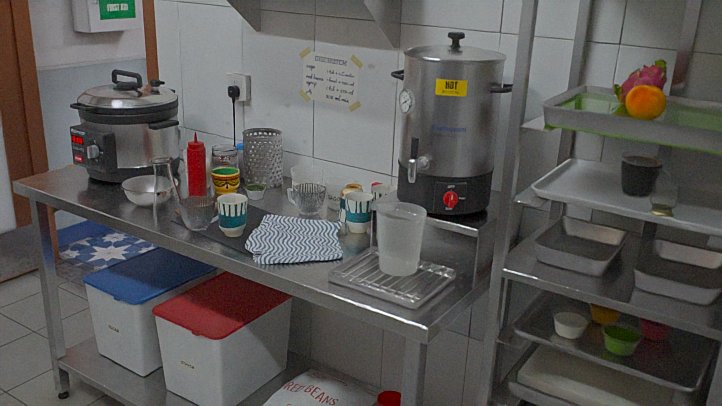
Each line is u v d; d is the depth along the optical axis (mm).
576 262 1479
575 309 1611
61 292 3195
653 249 1571
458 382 2150
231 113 2391
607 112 1400
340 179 2199
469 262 1713
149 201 1946
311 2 2078
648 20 1570
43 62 3368
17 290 3197
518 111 1380
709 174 1585
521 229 1889
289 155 2292
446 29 1856
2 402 2418
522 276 1475
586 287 1426
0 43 2996
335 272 1610
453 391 2171
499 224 1472
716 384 1304
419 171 1623
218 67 2367
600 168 1662
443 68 1520
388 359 2288
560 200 1437
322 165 2225
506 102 1814
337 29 2051
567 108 1349
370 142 2094
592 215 1766
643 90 1306
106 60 3656
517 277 1483
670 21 1545
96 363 2369
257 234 1746
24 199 3253
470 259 1731
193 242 1767
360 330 2324
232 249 1735
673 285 1376
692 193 1521
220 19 2303
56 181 2179
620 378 1662
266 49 2226
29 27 3136
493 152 1648
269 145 2137
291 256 1696
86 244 3716
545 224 1759
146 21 2508
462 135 1567
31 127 3239
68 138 3572
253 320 2110
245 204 1775
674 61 1563
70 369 2345
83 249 3654
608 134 1329
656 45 1574
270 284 1628
